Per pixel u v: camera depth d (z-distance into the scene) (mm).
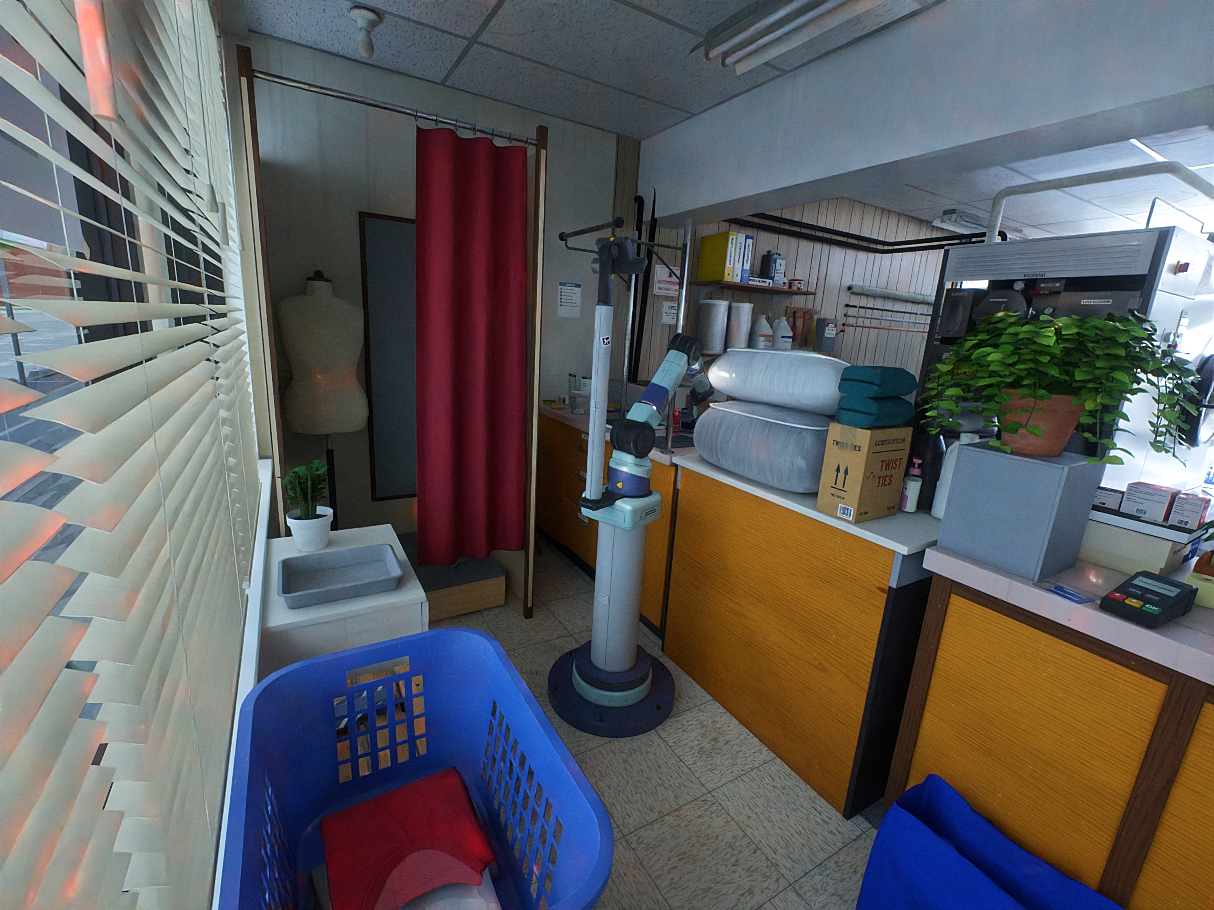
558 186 3063
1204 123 1488
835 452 1463
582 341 3371
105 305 459
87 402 389
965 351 1198
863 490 1414
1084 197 3872
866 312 4745
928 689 1340
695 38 2085
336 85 2431
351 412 2405
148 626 425
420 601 1434
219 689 740
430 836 818
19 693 248
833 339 4463
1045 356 1030
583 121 3009
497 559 2754
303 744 928
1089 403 981
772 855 1400
